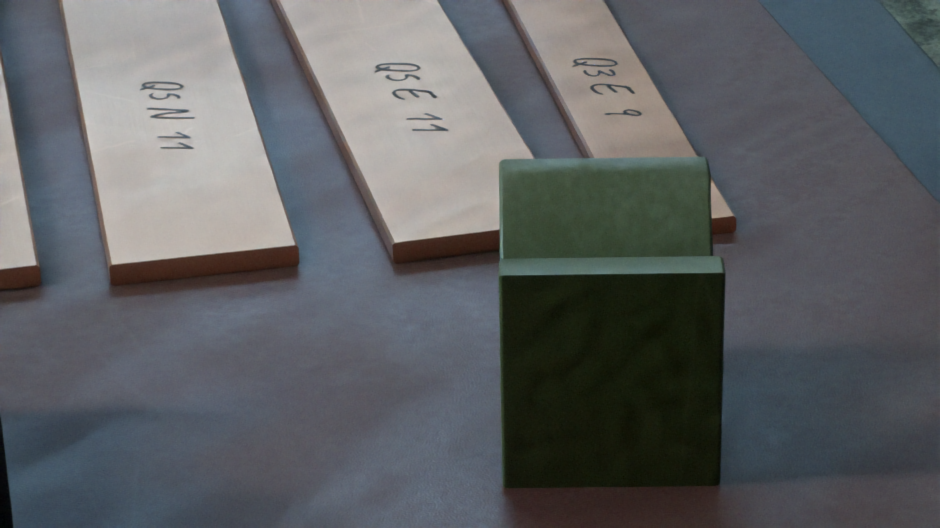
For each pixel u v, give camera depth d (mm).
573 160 661
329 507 629
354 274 730
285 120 819
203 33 863
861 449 646
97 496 635
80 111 814
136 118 807
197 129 799
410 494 633
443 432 657
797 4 923
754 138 801
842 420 658
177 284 727
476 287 722
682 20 881
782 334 696
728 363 684
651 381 621
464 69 834
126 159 782
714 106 821
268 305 716
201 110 811
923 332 696
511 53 860
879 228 748
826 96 826
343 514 626
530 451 630
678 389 622
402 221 743
